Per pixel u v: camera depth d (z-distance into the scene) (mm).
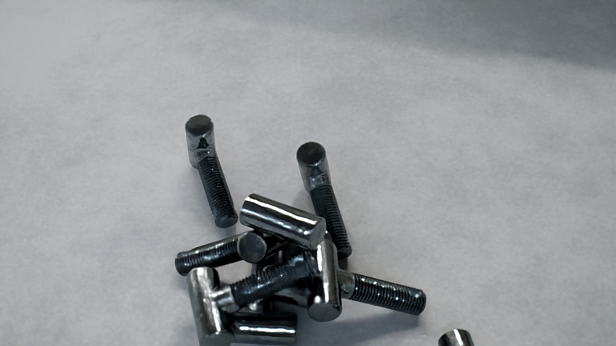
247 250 544
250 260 545
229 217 625
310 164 616
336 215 617
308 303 532
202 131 640
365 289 553
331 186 634
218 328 517
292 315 551
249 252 544
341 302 534
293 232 519
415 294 574
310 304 528
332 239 605
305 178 638
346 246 604
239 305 534
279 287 533
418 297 567
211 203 633
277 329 544
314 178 630
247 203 536
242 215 536
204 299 533
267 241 542
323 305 525
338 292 535
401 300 562
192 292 542
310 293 534
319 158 617
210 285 541
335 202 626
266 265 587
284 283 531
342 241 605
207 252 583
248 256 545
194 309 534
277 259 602
